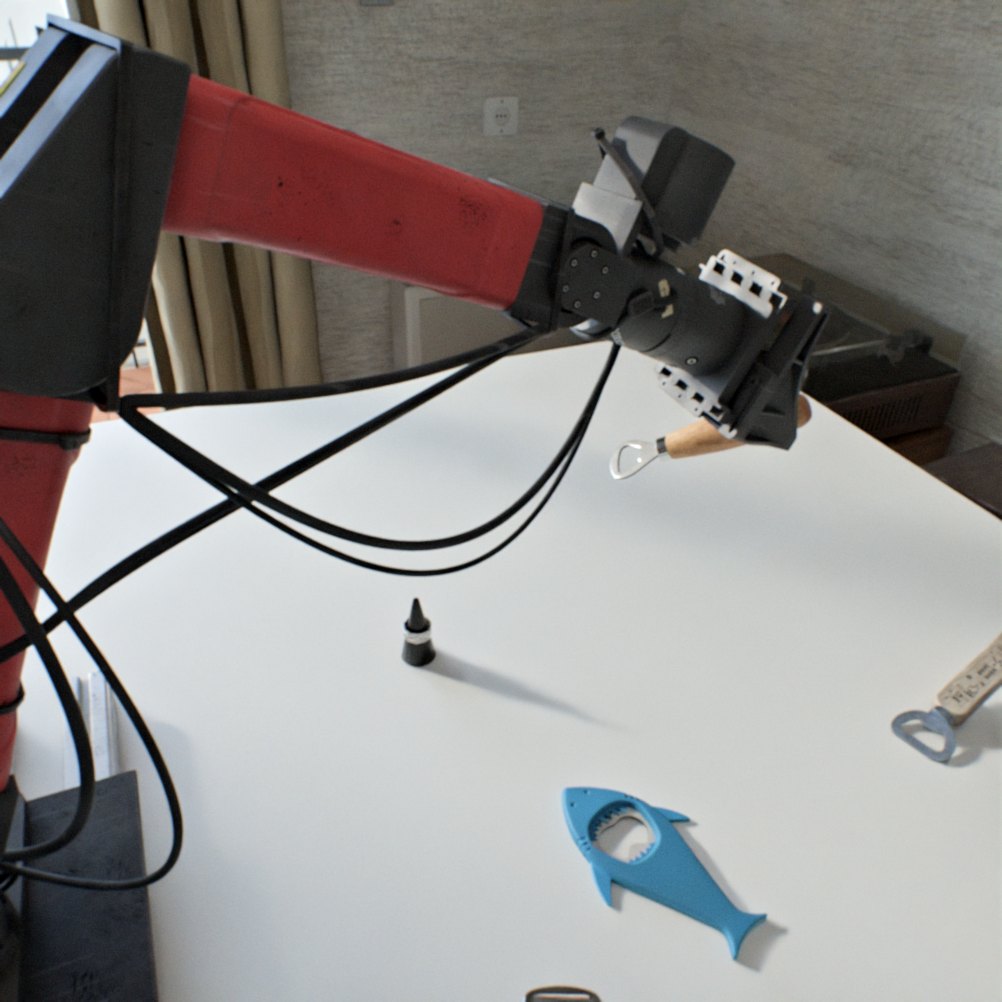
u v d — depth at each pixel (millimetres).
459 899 531
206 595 762
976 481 1184
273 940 507
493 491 913
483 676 689
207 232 327
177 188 308
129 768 606
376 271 387
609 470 955
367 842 562
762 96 1822
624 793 589
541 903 531
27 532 345
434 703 664
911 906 535
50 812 533
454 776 608
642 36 1990
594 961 502
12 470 327
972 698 651
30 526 344
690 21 1976
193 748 622
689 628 743
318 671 689
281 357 1954
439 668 695
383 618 743
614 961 502
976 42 1371
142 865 505
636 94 2060
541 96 1963
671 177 473
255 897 529
